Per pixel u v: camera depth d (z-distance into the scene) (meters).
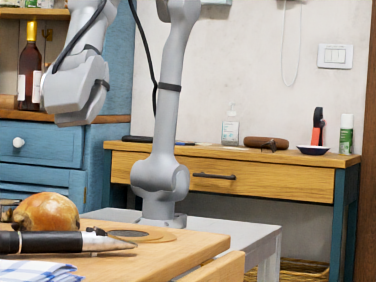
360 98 2.858
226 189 2.684
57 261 1.112
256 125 2.980
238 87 2.996
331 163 2.565
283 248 2.966
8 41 3.266
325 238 2.916
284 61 2.938
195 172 2.716
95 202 2.891
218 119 3.025
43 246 1.121
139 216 1.915
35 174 2.870
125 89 3.055
